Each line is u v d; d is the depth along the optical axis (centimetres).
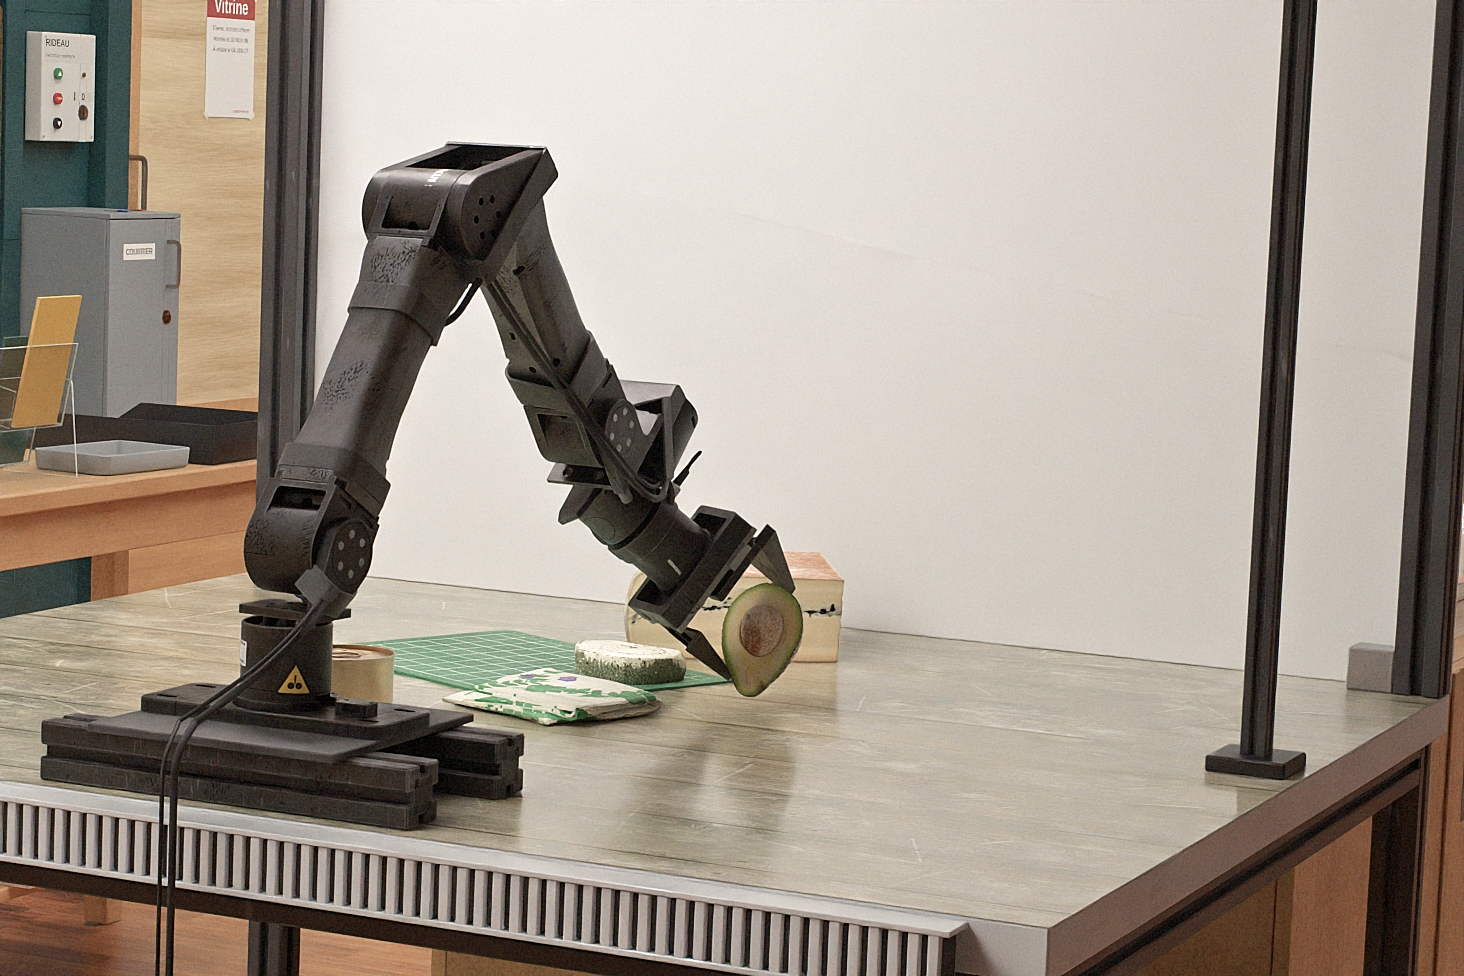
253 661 228.3
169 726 226.3
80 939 552.5
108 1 783.8
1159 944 223.6
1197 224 297.2
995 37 303.5
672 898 206.9
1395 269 290.4
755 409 316.1
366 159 331.1
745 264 315.4
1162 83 297.5
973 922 201.7
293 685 228.0
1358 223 291.4
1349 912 333.2
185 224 825.6
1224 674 296.3
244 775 224.3
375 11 329.4
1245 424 296.9
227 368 847.3
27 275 765.2
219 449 519.3
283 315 331.8
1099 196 300.7
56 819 224.9
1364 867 337.2
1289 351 247.9
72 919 565.6
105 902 561.9
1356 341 292.3
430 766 220.9
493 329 326.9
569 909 209.5
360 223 332.0
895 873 212.4
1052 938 200.3
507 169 240.5
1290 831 251.4
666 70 317.1
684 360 318.7
